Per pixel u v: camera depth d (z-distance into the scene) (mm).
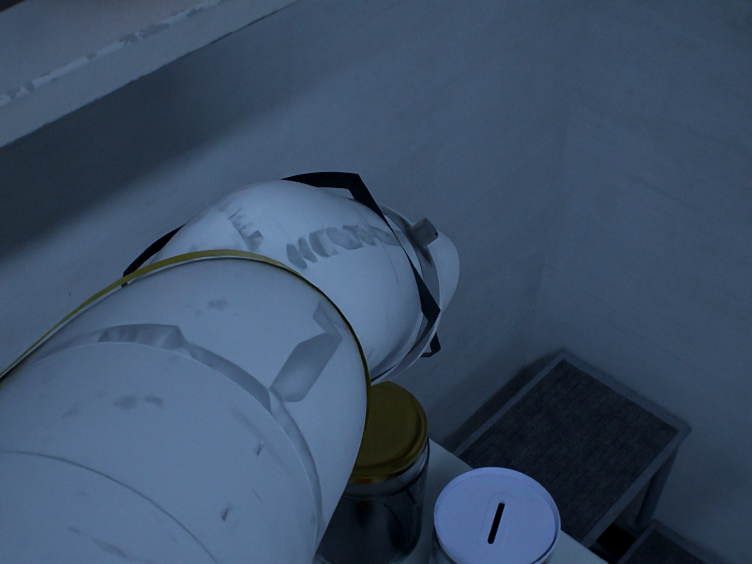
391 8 911
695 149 1197
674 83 1169
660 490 1467
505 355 1558
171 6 428
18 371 254
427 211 1148
